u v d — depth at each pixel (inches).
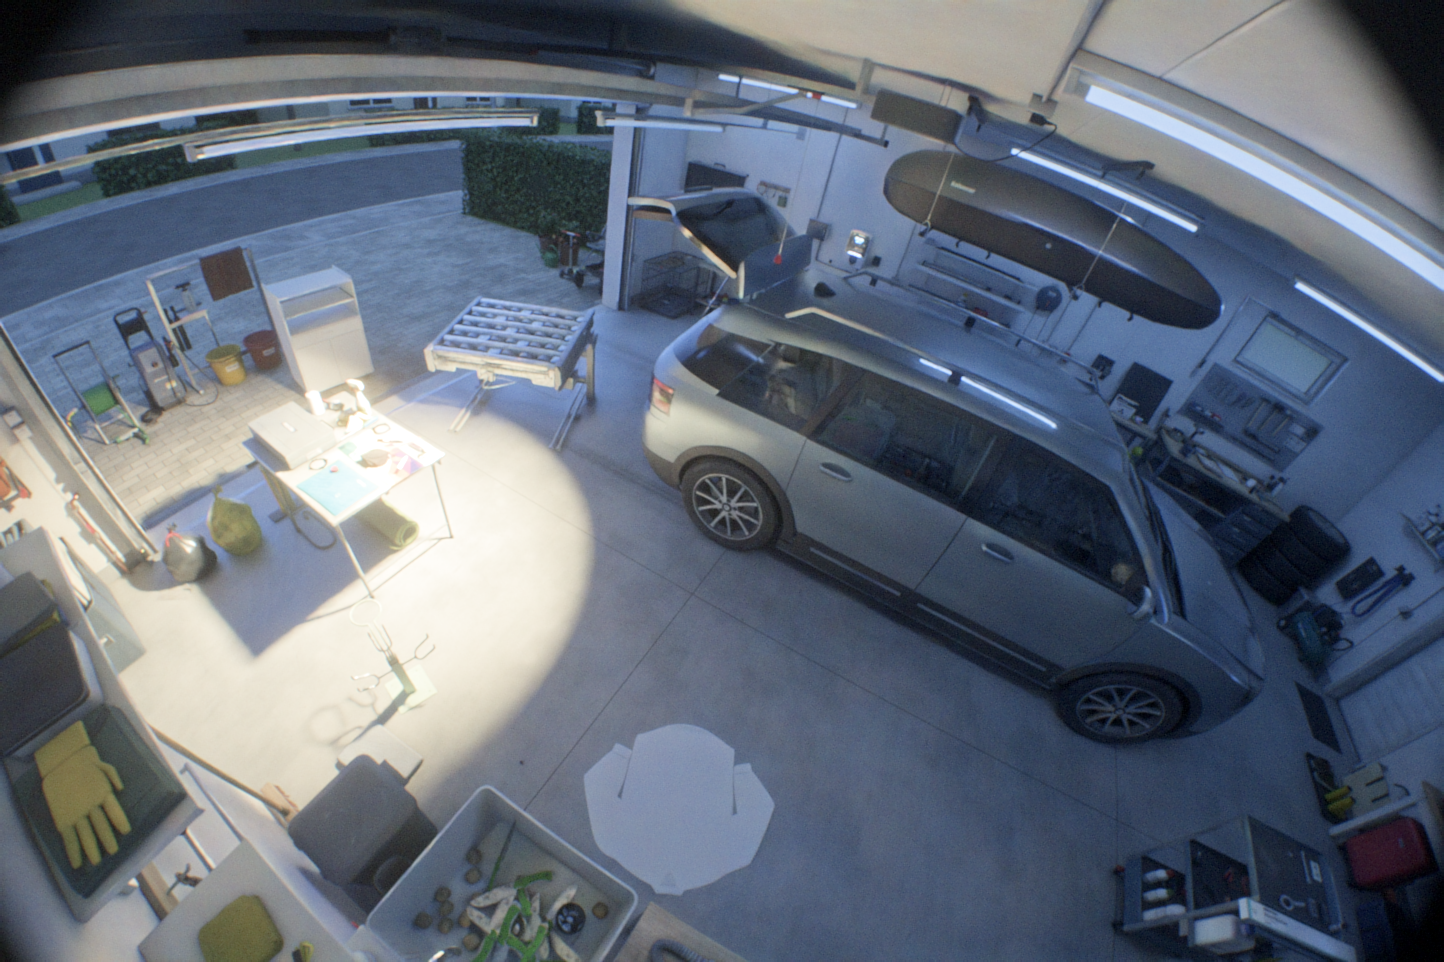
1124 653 89.17
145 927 19.39
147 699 73.84
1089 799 95.24
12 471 61.43
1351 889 79.98
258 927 19.76
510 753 85.56
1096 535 109.29
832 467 101.14
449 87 44.40
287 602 96.13
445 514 111.71
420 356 174.04
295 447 87.00
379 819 57.94
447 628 100.72
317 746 77.95
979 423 87.38
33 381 60.94
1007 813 91.37
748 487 115.47
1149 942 73.32
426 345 180.33
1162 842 88.81
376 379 159.42
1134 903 73.28
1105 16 18.93
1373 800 91.36
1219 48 16.05
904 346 91.25
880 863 81.96
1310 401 141.04
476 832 55.03
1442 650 96.13
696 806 85.04
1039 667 103.13
